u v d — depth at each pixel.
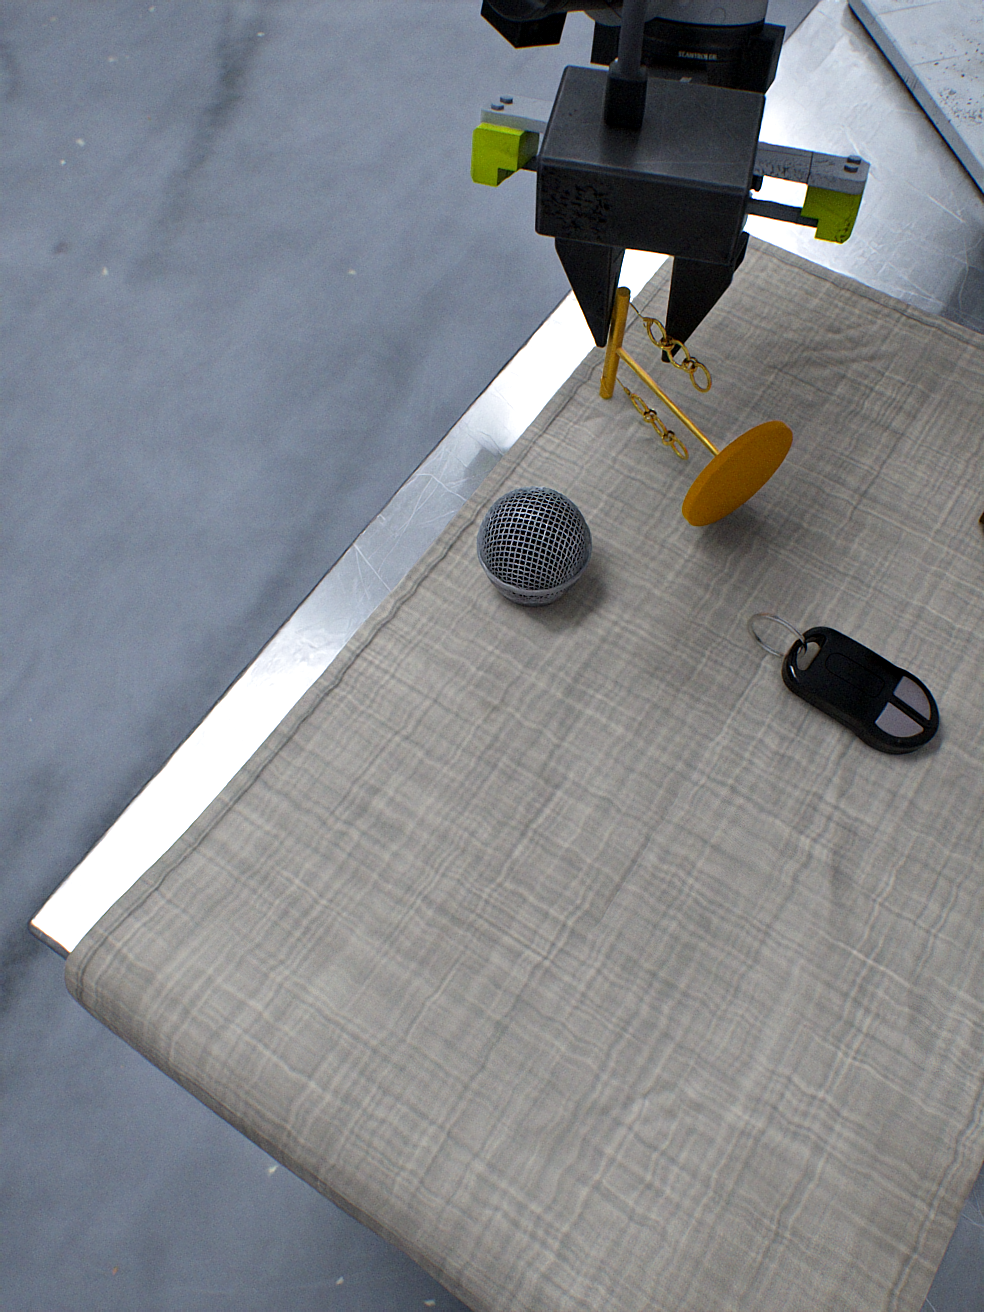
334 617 0.539
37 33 2.119
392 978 0.459
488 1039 0.448
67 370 1.740
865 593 0.540
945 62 0.699
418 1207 0.420
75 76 2.060
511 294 1.804
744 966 0.460
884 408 0.591
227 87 2.042
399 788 0.497
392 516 0.565
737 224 0.372
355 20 2.127
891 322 0.619
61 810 1.413
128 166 1.949
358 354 1.749
